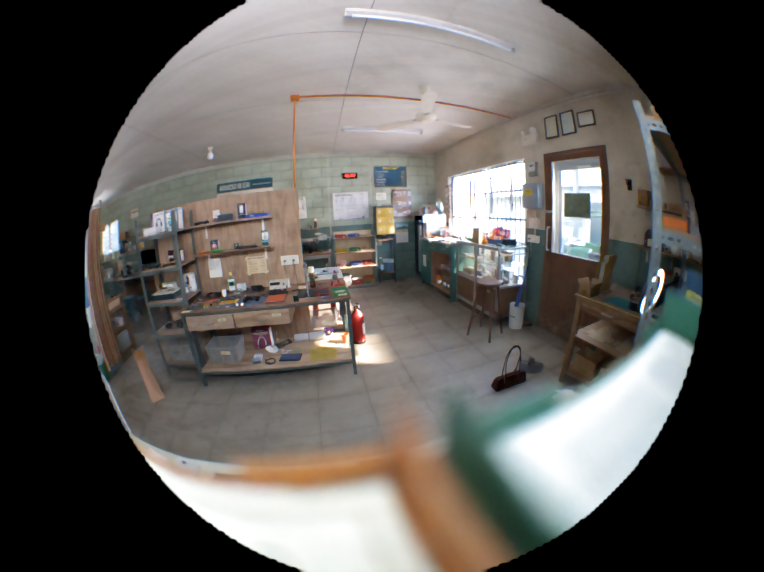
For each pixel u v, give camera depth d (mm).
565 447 98
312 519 73
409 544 62
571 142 2015
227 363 1992
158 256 1985
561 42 950
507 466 61
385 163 4986
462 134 3725
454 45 1365
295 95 2054
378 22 1099
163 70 668
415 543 63
